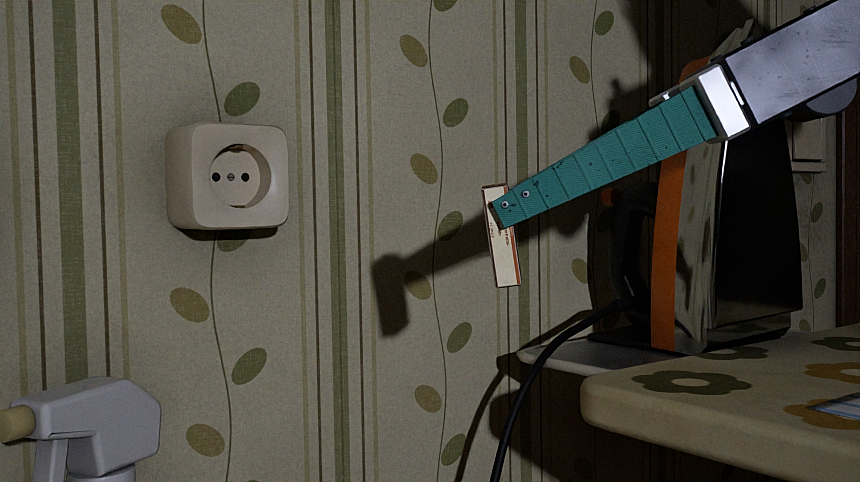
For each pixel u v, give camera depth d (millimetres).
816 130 933
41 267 476
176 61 519
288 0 563
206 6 530
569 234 725
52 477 413
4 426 394
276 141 512
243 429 551
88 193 490
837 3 342
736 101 333
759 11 883
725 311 561
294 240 570
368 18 600
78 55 485
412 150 625
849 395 427
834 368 499
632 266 674
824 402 413
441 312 645
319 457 585
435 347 642
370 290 607
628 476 778
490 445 678
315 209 579
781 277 600
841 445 352
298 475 576
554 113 711
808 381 465
